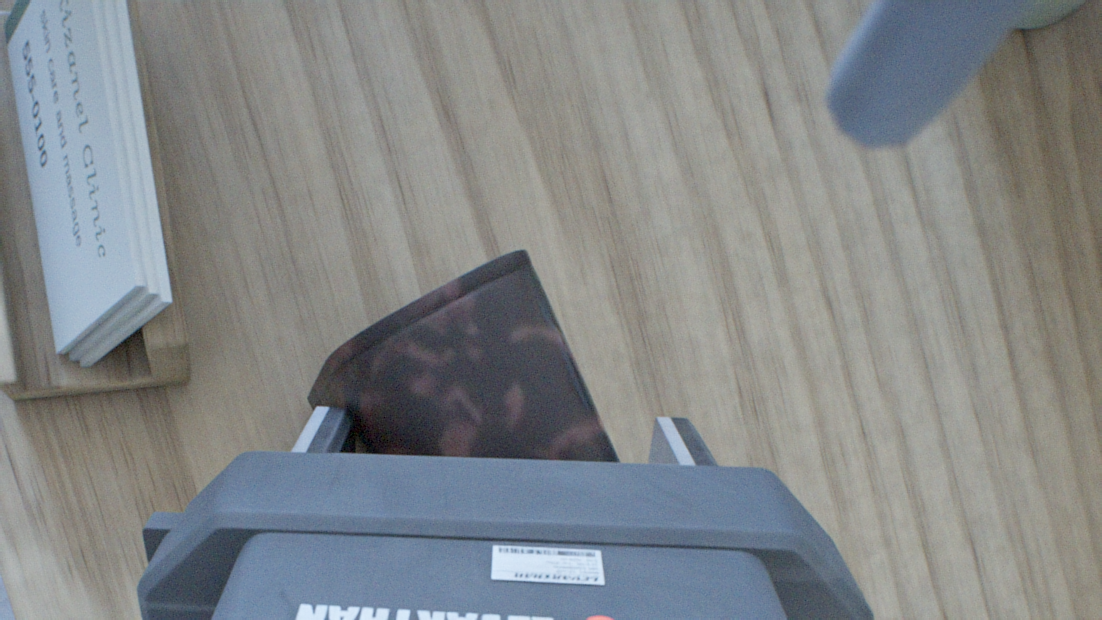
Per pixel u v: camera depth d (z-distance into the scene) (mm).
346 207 276
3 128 249
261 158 271
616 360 293
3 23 249
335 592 137
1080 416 326
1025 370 322
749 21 300
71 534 262
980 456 319
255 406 271
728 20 298
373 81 276
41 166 241
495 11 283
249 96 270
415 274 280
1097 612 329
